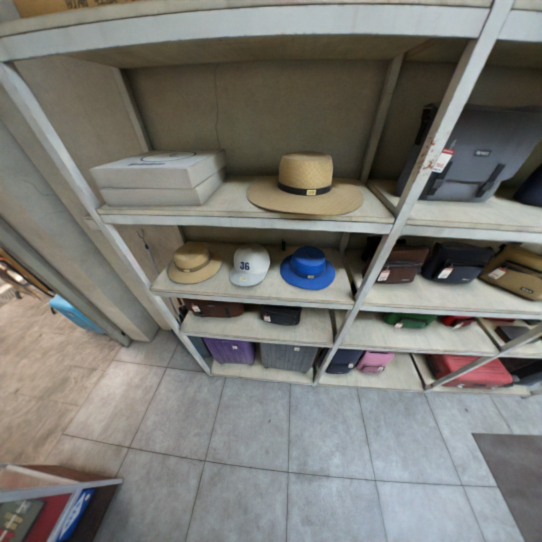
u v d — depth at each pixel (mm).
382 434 1326
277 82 606
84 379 1606
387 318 1079
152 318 1896
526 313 706
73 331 1974
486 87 555
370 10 260
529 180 560
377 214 506
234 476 1169
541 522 959
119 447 1265
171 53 469
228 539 969
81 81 634
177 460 1224
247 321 1115
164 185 510
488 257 727
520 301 737
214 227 1033
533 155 661
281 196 553
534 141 452
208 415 1429
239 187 681
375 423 1379
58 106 690
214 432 1348
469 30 261
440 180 521
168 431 1346
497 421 1350
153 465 1200
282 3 265
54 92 659
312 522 1017
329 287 811
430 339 1011
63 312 1657
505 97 565
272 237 1046
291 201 524
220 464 1213
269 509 1059
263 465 1211
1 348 1801
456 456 1213
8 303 2261
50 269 1166
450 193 562
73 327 2011
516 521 971
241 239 1074
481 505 1033
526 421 1337
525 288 722
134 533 974
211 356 1782
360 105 626
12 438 1269
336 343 994
